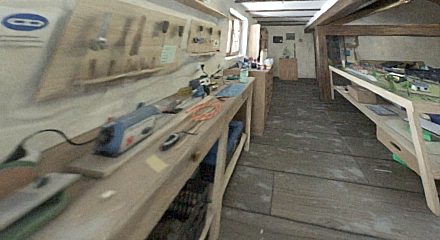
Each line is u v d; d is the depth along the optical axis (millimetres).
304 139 1347
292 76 3658
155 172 348
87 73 504
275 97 2434
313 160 1099
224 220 715
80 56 487
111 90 584
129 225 284
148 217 323
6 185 230
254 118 1433
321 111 1932
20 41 381
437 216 745
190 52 1055
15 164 245
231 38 2224
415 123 867
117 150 376
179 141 460
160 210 354
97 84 530
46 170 349
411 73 3271
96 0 530
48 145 428
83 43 494
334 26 2585
